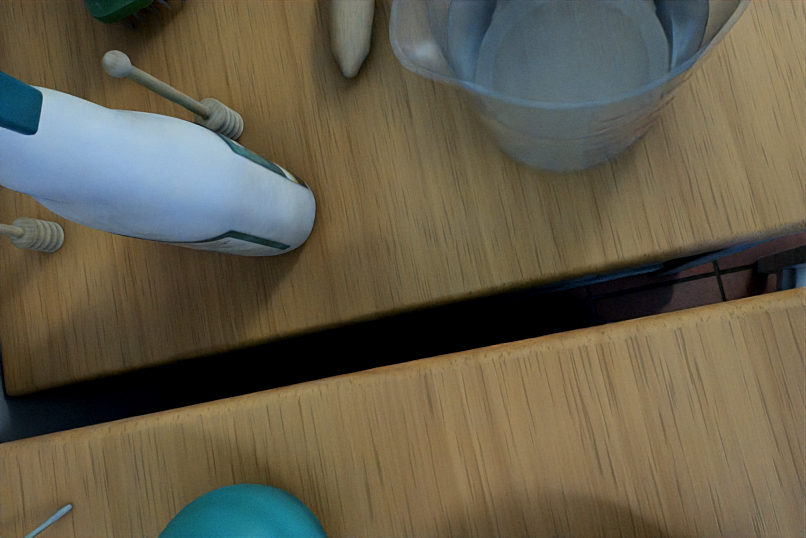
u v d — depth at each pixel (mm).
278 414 250
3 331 430
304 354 937
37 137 221
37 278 426
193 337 395
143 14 421
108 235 415
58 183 233
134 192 252
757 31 329
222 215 284
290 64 393
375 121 376
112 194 248
